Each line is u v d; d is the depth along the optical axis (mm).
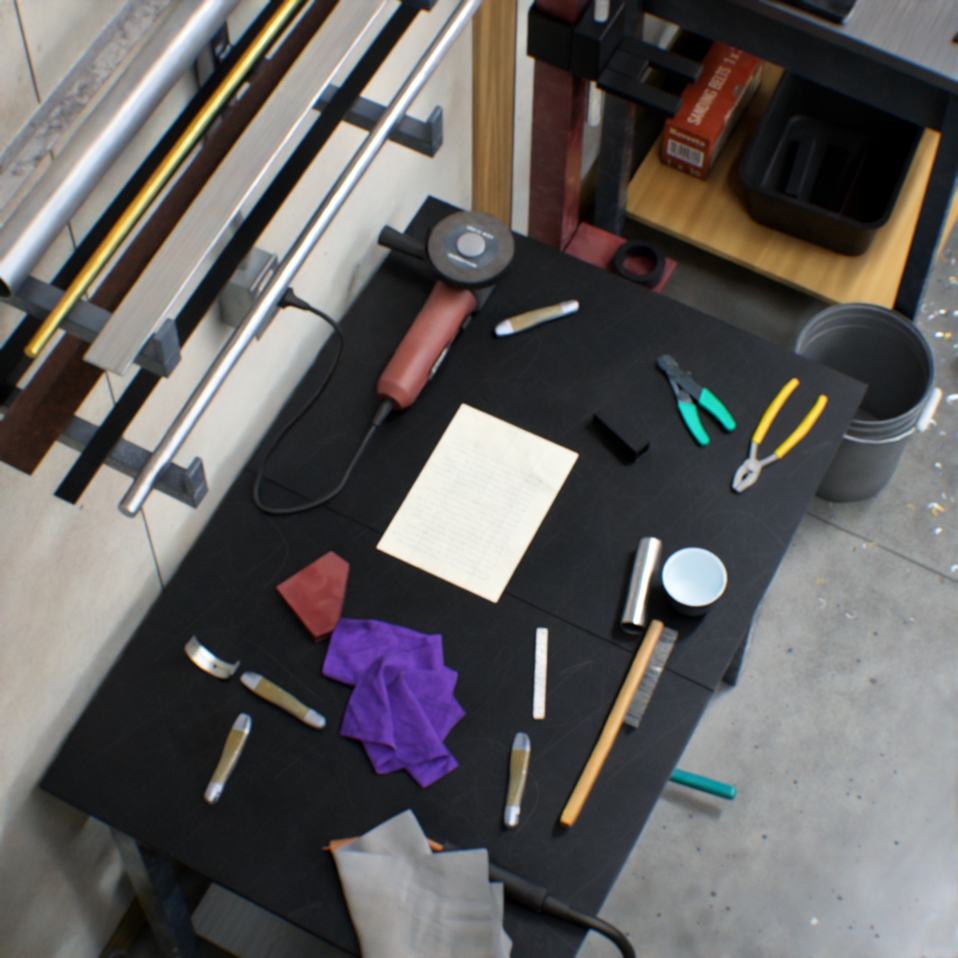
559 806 2557
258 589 2701
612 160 3669
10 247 1777
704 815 3463
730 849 3434
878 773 3498
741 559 2722
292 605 2672
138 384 2018
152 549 2721
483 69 3129
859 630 3628
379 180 2918
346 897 2486
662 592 2699
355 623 2655
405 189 3034
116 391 2407
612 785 2571
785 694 3569
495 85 3214
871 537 3717
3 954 2808
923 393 3585
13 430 1980
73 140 1836
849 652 3607
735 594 2698
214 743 2597
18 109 1929
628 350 2878
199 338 2568
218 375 2006
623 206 3806
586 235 3355
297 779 2574
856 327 3655
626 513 2755
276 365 2854
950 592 3663
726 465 2790
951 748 3519
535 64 2986
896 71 3207
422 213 2991
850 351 3714
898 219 3837
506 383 2852
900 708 3556
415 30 2796
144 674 2642
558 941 2473
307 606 2671
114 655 2744
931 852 3428
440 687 2615
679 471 2786
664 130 3815
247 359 2745
